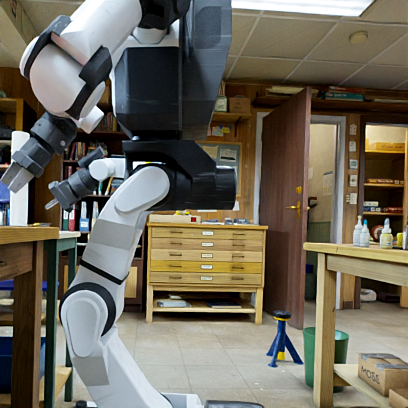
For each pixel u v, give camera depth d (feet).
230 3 2.652
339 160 12.406
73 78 1.948
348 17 8.472
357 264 4.518
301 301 9.517
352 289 12.501
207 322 10.099
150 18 2.286
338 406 5.387
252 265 9.957
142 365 6.779
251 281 9.959
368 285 15.196
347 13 7.798
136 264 10.916
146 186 2.719
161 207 2.886
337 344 5.770
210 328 9.488
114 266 2.860
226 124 12.172
